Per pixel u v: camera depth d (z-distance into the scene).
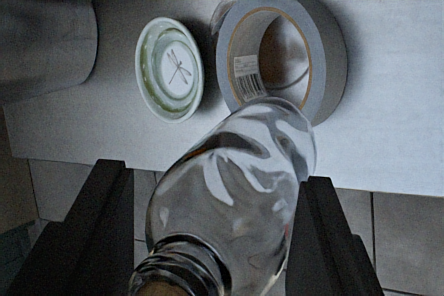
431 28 0.320
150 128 0.474
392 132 0.350
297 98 0.383
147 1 0.440
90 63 0.484
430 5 0.318
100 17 0.476
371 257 1.358
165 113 0.433
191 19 0.419
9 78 0.397
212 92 0.424
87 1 0.466
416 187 0.350
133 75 0.470
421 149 0.342
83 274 0.060
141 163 0.491
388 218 1.306
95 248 0.065
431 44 0.323
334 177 0.382
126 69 0.473
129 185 0.085
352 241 0.080
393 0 0.329
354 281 0.070
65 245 0.062
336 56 0.332
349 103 0.362
